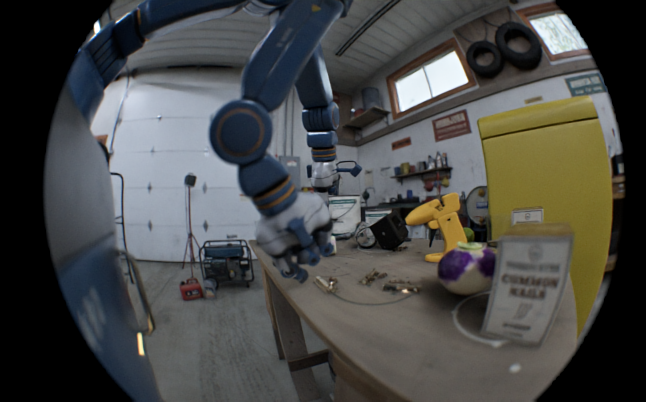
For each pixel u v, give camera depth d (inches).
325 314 8.78
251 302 58.11
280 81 6.78
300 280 11.32
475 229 60.65
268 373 24.96
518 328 3.15
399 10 72.77
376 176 147.21
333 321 8.06
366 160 157.51
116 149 66.39
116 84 58.98
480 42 57.03
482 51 62.20
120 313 1.97
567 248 2.28
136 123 75.65
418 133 111.42
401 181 125.14
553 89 32.67
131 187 74.48
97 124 52.39
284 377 24.46
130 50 3.97
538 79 38.34
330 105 15.15
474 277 7.02
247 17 72.13
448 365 3.68
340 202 34.02
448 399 2.15
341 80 154.83
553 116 15.33
